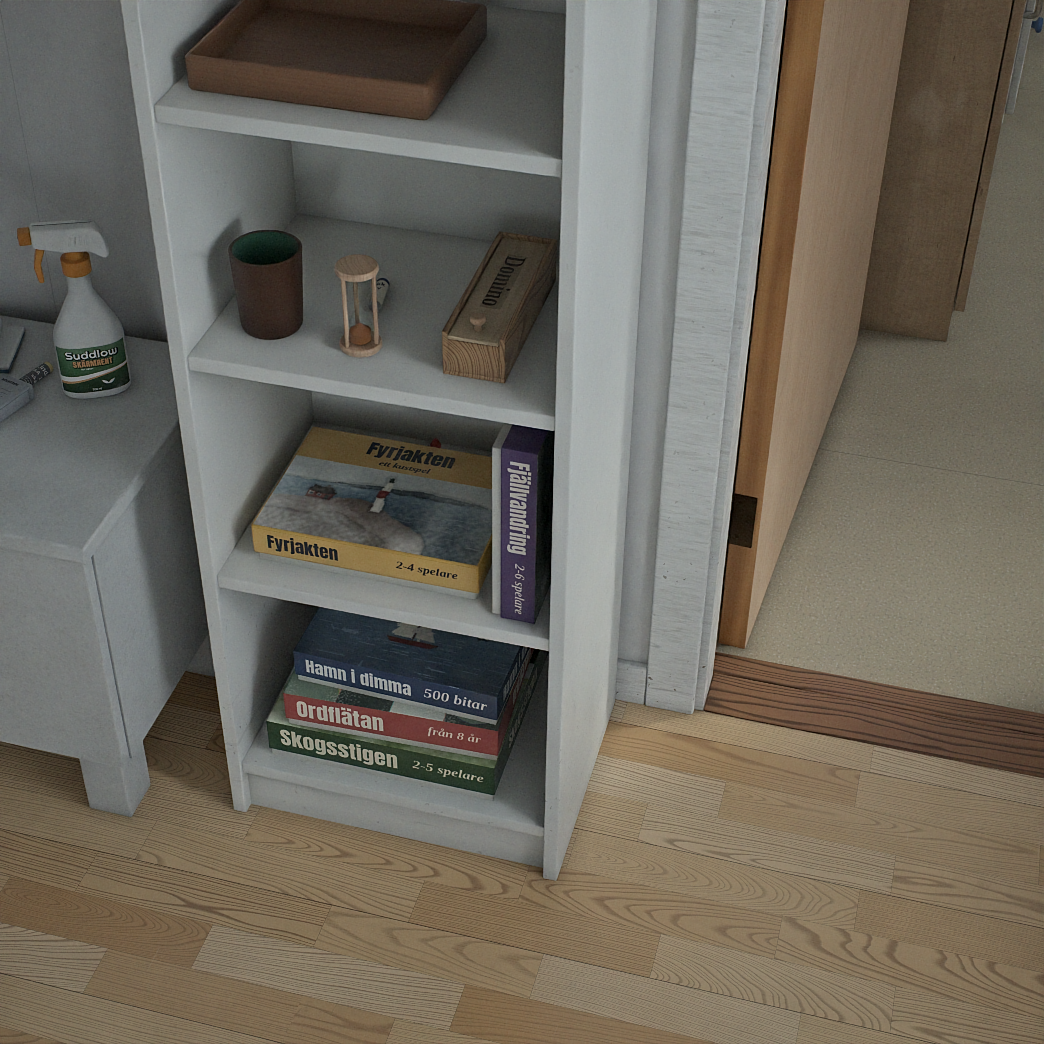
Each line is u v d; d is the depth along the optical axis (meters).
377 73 1.659
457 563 1.921
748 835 2.208
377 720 2.100
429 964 2.049
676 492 2.146
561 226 1.576
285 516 1.982
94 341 2.030
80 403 2.072
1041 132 3.763
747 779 2.283
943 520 2.711
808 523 2.703
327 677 2.104
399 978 2.034
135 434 2.024
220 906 2.113
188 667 2.424
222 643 2.044
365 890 2.134
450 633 2.120
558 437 1.724
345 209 2.011
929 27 2.772
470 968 2.045
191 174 1.727
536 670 2.252
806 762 2.308
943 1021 1.994
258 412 2.022
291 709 2.124
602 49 1.536
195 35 1.680
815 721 2.362
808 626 2.517
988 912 2.116
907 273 3.047
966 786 2.277
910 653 2.474
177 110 1.615
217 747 2.319
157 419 2.048
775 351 2.147
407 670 2.069
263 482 2.079
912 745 2.328
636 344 2.022
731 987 2.028
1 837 2.195
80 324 2.019
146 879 2.145
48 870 2.154
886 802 2.254
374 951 2.063
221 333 1.828
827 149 2.145
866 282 3.079
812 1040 1.973
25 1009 1.996
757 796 2.260
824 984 2.032
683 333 2.002
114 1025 1.980
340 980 2.031
